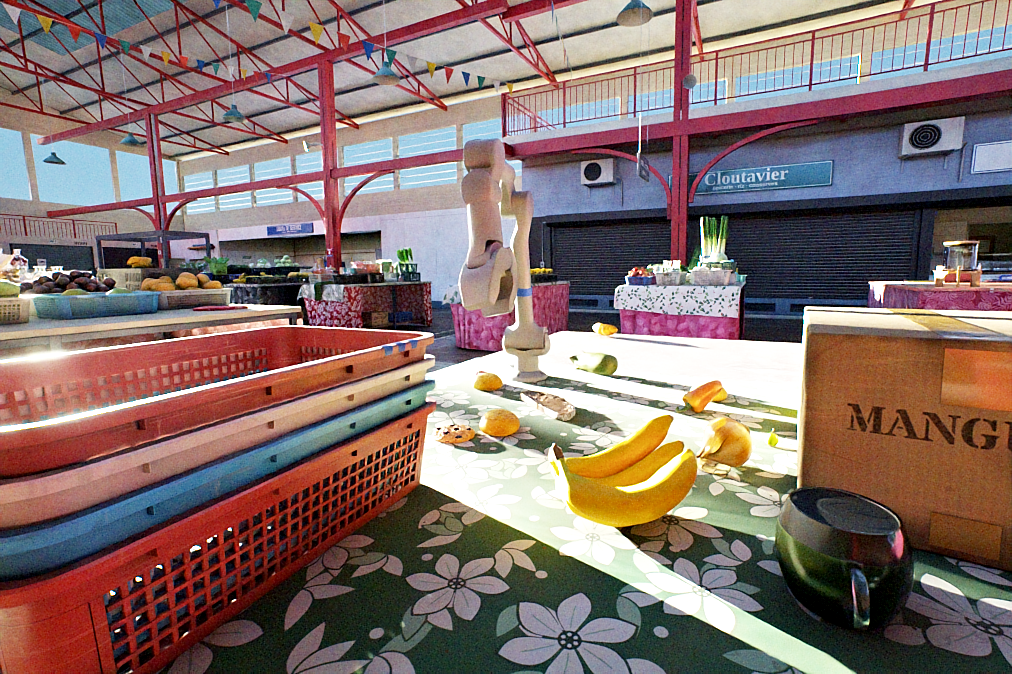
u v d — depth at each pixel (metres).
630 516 0.478
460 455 0.741
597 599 0.412
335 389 0.461
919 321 0.579
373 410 0.511
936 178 8.653
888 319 0.613
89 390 0.515
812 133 9.430
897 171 8.890
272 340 0.725
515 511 0.566
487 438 0.816
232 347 0.666
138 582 0.325
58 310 2.200
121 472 0.305
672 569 0.452
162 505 0.328
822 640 0.364
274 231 16.518
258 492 0.384
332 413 0.472
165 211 17.967
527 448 0.768
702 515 0.550
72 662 0.294
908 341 0.465
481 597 0.415
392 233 14.132
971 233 11.751
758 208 9.829
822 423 0.510
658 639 0.366
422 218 13.574
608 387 1.155
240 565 0.390
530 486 0.632
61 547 0.281
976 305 3.934
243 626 0.384
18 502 0.269
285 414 0.407
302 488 0.441
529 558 0.471
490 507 0.576
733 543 0.493
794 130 9.563
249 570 0.401
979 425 0.445
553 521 0.541
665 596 0.414
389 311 9.606
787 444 0.767
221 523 0.368
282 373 0.402
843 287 9.535
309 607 0.404
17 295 2.119
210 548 0.365
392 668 0.342
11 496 0.259
